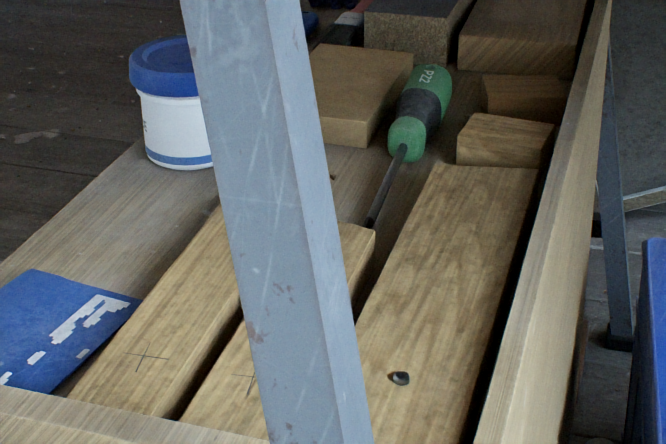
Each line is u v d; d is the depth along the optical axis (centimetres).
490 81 83.3
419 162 75.9
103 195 72.0
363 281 60.8
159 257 64.6
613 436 119.4
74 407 46.5
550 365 69.6
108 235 67.1
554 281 65.1
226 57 30.4
